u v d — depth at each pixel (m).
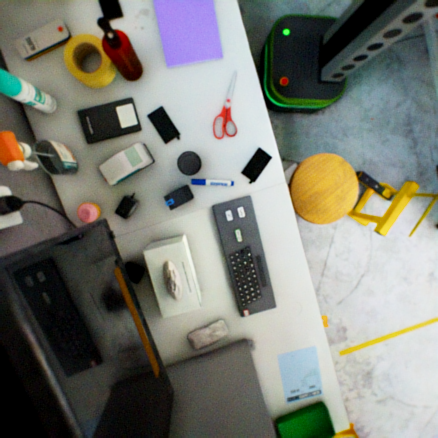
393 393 1.978
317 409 0.849
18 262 0.298
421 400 2.011
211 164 0.739
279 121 1.621
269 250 0.789
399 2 0.801
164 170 0.731
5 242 0.500
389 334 1.901
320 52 1.328
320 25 1.316
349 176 1.066
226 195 0.755
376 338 1.896
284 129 1.630
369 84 1.633
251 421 0.549
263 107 0.728
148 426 0.477
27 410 0.433
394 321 1.889
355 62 1.130
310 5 1.539
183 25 0.672
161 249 0.660
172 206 0.665
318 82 1.348
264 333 0.826
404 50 1.621
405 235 1.800
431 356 1.959
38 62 0.665
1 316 0.276
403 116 1.680
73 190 0.718
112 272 0.536
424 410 2.028
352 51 1.058
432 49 1.508
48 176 0.716
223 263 0.783
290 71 1.336
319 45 1.329
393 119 1.678
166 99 0.704
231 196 0.756
